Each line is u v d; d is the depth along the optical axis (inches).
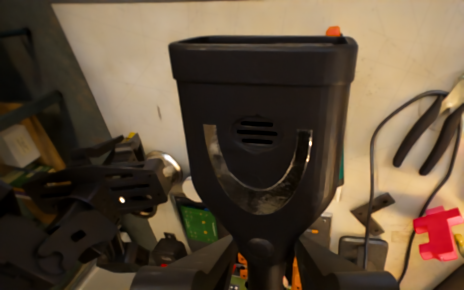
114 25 14.29
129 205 13.45
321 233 19.11
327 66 3.70
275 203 4.89
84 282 73.23
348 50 3.65
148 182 12.59
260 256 5.55
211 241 21.98
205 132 4.46
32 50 56.30
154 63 14.99
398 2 10.92
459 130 13.02
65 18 14.74
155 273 3.95
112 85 16.49
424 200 15.92
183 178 19.67
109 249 13.54
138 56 14.98
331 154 4.39
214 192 5.01
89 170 12.31
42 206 13.69
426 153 14.24
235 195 4.94
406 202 16.30
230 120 4.29
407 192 15.88
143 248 14.73
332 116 4.08
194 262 4.93
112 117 17.94
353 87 13.20
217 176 4.82
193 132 4.55
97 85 16.75
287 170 4.54
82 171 12.35
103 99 17.26
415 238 17.74
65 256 9.80
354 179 16.25
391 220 17.36
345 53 3.65
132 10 13.62
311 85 3.86
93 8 14.05
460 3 10.51
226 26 12.98
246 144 4.48
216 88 4.09
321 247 5.73
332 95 3.93
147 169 12.21
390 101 13.17
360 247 18.41
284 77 3.83
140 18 13.75
